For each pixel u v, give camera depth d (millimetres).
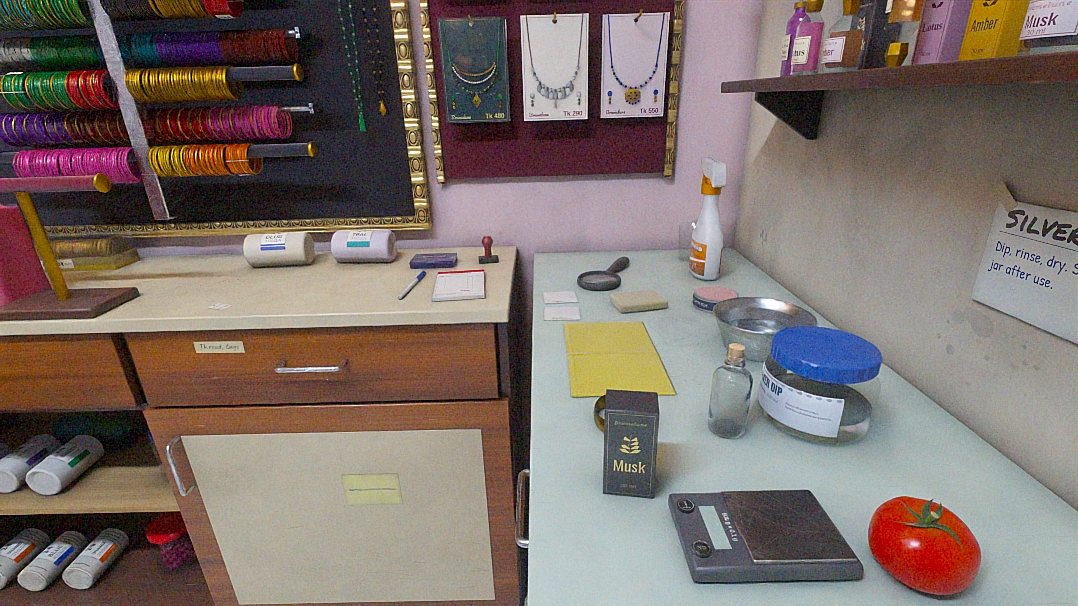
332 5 1005
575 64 1003
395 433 944
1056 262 447
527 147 1105
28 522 1390
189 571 1245
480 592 1097
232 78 956
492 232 1192
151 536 1197
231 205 1153
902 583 375
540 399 618
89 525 1394
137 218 1165
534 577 389
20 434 1318
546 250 1207
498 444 955
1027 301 474
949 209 567
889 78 464
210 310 870
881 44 633
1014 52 456
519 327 1283
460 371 897
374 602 1112
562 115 1040
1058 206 448
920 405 583
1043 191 461
